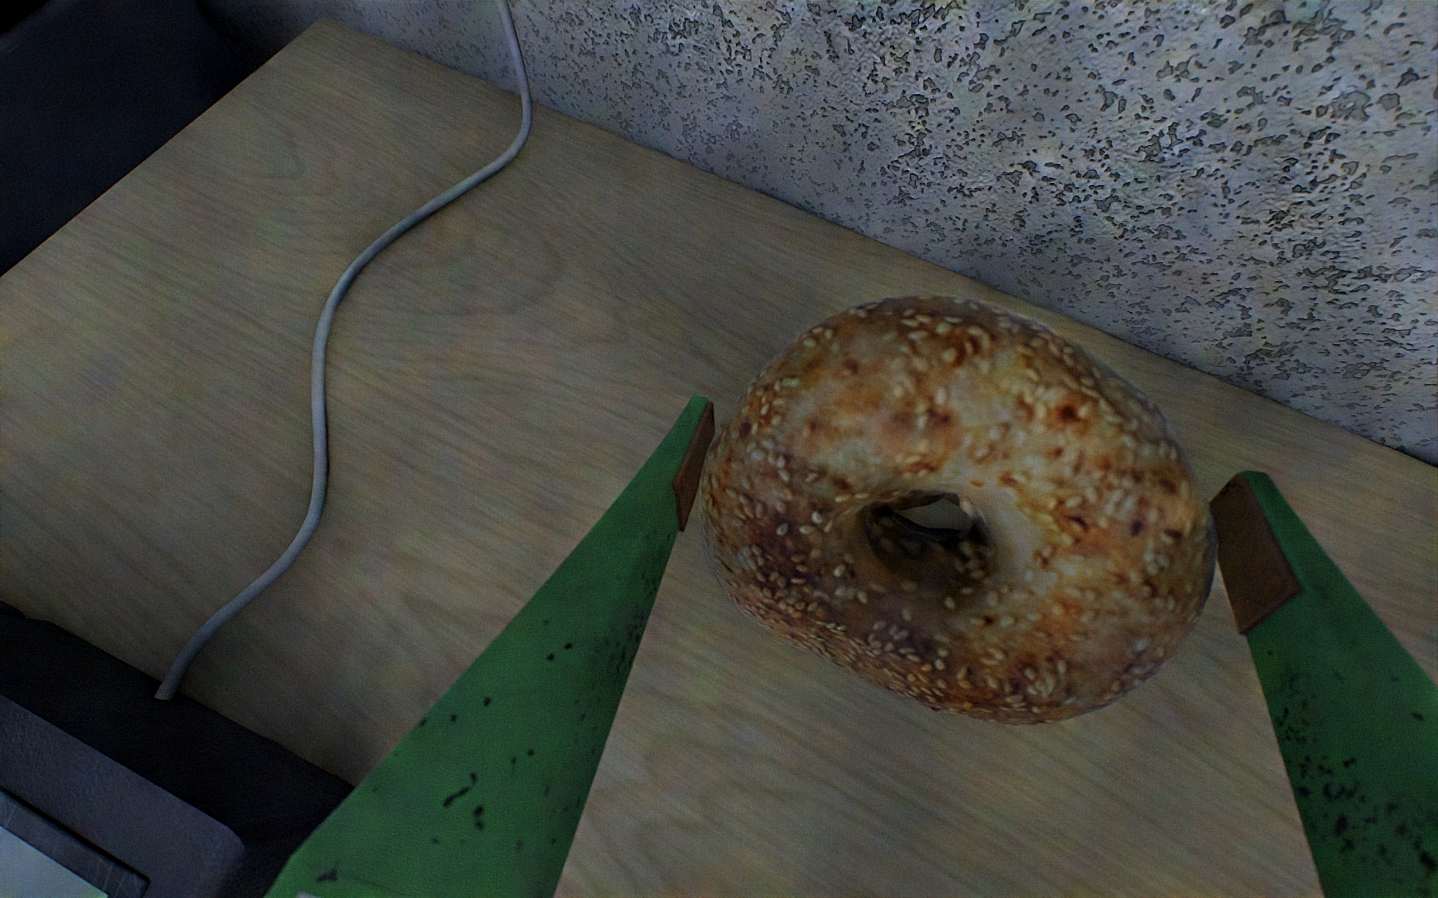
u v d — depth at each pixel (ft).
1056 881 0.510
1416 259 0.509
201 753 0.482
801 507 0.369
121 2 0.939
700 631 0.601
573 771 0.277
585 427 0.692
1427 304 0.532
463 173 0.853
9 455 0.711
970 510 0.396
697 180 0.829
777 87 0.691
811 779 0.547
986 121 0.600
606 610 0.304
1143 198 0.583
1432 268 0.508
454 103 0.909
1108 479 0.322
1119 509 0.324
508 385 0.718
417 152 0.873
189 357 0.753
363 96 0.923
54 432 0.720
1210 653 0.573
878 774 0.546
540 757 0.254
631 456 0.676
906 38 0.575
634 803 0.546
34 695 0.455
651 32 0.718
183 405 0.727
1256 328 0.630
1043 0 0.496
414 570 0.637
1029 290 0.740
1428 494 0.621
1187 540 0.327
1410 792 0.236
